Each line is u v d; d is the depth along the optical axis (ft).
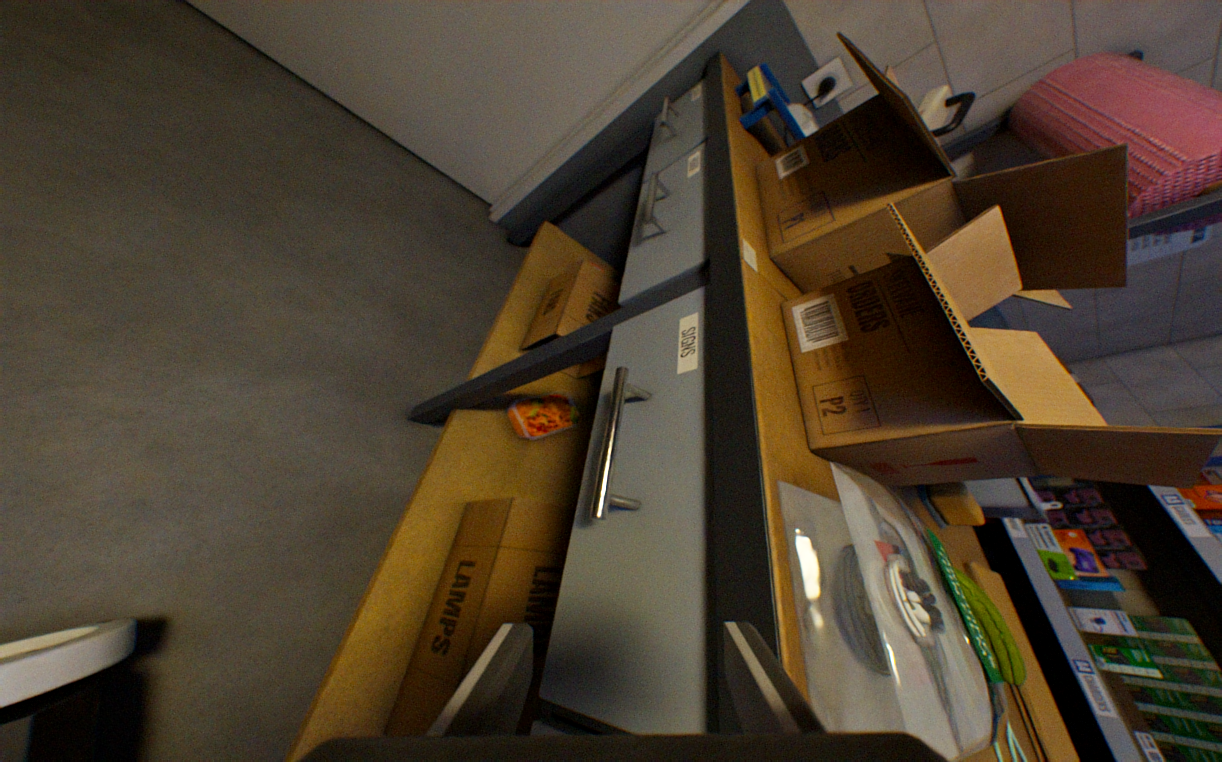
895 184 1.349
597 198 4.250
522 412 2.961
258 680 2.073
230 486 2.283
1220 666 4.108
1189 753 3.625
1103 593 4.835
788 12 2.781
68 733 1.338
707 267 1.567
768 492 0.817
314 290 3.006
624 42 3.186
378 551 2.644
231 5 3.168
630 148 3.556
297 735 1.733
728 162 1.792
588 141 3.709
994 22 2.744
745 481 0.848
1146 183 2.128
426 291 3.668
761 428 0.913
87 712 1.394
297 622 2.254
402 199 3.886
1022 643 1.837
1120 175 1.025
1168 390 5.441
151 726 1.805
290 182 3.200
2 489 1.780
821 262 1.552
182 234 2.586
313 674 2.218
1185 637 3.965
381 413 2.992
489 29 3.178
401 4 3.079
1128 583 4.762
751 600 0.709
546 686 0.926
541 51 3.285
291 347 2.758
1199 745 3.616
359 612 2.006
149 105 2.740
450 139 4.020
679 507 0.969
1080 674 3.760
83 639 1.466
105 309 2.216
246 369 2.541
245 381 2.514
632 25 3.085
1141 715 3.872
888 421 0.961
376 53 3.389
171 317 2.392
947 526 1.908
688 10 2.979
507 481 2.824
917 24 2.785
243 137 3.085
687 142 2.425
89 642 1.463
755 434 0.897
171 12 3.080
